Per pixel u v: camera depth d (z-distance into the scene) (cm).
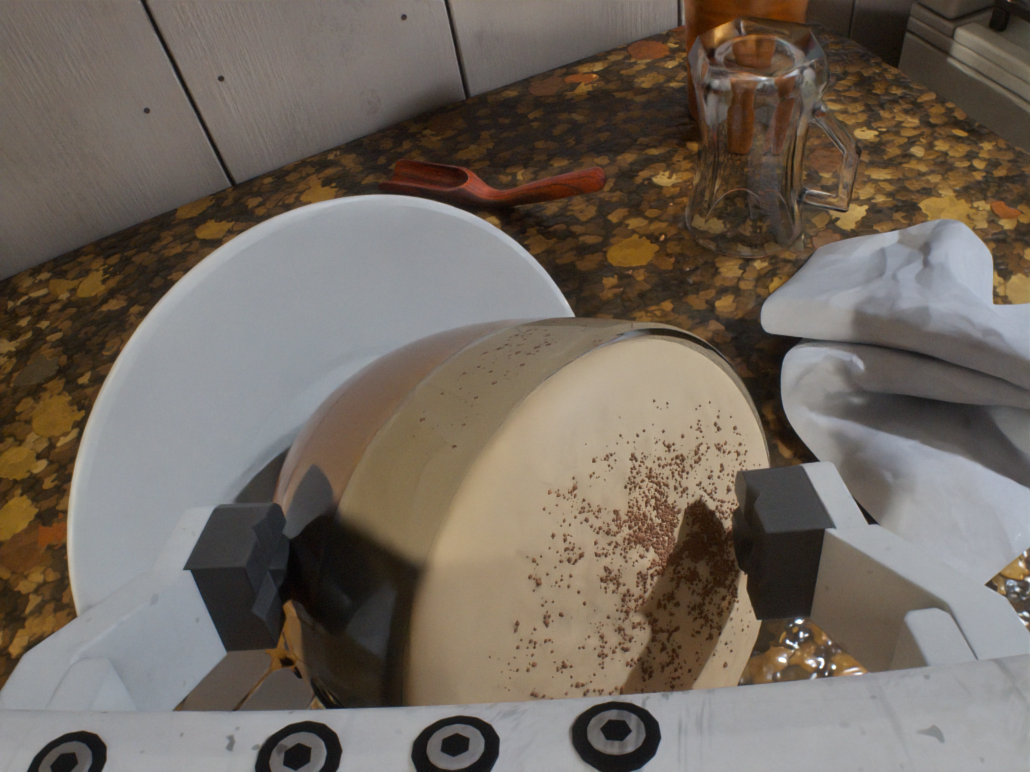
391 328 18.4
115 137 46.2
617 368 11.7
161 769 6.8
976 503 28.3
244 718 7.4
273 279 15.8
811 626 27.6
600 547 10.9
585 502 10.9
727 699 7.2
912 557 9.5
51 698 8.6
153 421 14.4
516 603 10.3
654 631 11.4
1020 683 6.9
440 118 52.8
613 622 11.0
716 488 12.6
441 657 10.0
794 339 36.2
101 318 44.3
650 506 11.5
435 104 54.0
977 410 32.1
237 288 15.2
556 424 10.9
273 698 17.1
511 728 7.1
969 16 53.9
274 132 50.5
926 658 8.1
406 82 51.9
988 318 28.7
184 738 7.2
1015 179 41.3
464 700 10.1
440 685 10.0
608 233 42.8
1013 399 29.1
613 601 11.0
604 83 52.9
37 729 7.3
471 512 10.2
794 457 32.2
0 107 41.9
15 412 40.4
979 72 53.2
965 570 27.4
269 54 46.7
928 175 42.4
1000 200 40.4
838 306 32.2
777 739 6.7
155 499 14.8
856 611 10.2
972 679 7.0
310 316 16.7
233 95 47.6
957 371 29.8
